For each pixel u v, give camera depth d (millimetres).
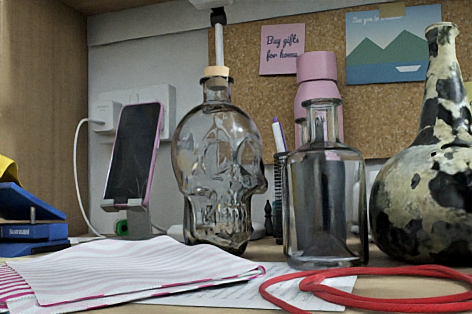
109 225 927
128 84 934
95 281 295
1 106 728
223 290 308
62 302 261
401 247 384
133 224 747
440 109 413
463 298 250
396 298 270
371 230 424
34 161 793
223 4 746
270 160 818
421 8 757
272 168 835
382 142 763
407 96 756
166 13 901
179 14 892
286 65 814
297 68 733
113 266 362
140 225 744
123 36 926
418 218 370
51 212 599
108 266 363
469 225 354
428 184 370
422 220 368
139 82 927
